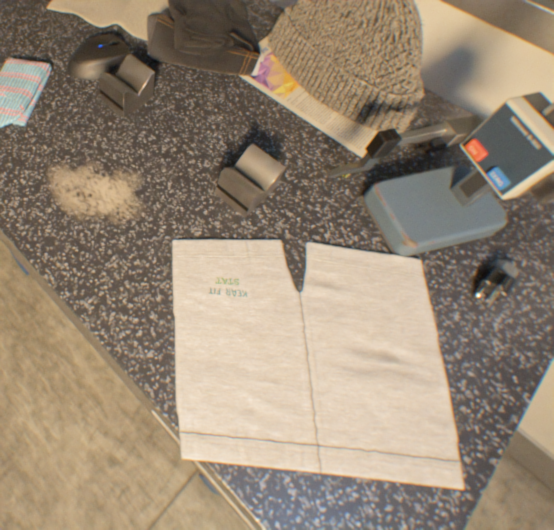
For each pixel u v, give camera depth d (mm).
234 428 428
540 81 651
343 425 428
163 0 775
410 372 452
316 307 488
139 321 486
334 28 579
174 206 562
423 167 589
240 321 481
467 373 455
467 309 490
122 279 512
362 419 431
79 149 610
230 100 655
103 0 778
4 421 1179
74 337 1291
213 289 500
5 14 764
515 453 1098
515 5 611
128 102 619
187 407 437
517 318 484
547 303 492
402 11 513
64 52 712
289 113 640
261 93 661
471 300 495
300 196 567
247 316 484
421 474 407
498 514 1063
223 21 695
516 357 463
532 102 418
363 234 539
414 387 444
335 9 567
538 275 509
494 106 718
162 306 495
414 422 429
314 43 619
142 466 1122
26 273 1353
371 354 462
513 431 428
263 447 419
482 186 485
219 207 560
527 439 1036
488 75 698
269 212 556
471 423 431
